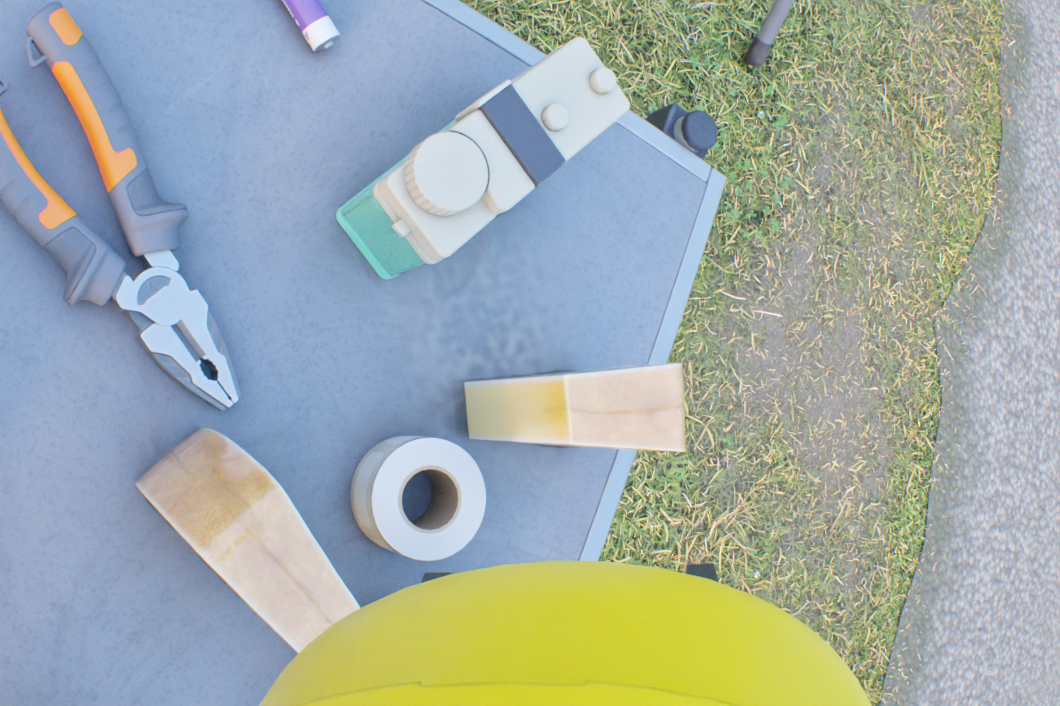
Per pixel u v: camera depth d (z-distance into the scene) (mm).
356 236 404
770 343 1322
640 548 1198
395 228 357
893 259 1470
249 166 390
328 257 406
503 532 441
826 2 1439
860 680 1398
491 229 446
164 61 371
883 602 1420
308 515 396
